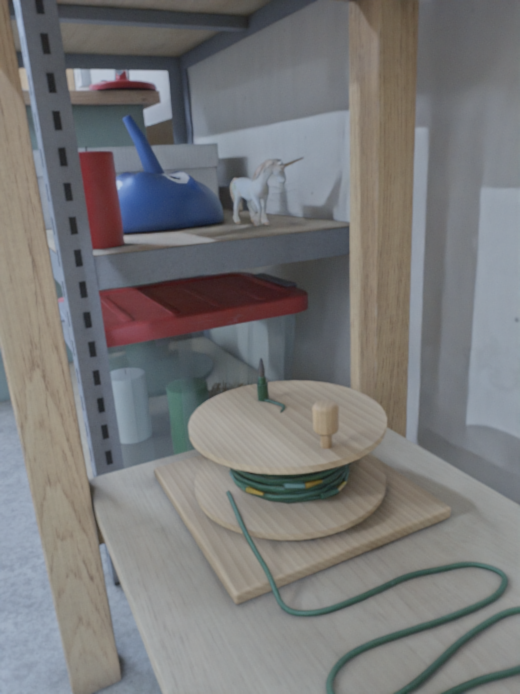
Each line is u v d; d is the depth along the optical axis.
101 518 0.548
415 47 0.611
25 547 0.893
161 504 0.565
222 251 0.745
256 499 0.521
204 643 0.397
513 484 0.691
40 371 0.519
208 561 0.477
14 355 0.505
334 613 0.417
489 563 0.458
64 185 0.635
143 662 0.671
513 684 0.353
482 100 0.629
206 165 1.131
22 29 0.585
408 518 0.502
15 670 0.670
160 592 0.447
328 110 0.891
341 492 0.525
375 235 0.653
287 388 0.609
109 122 1.432
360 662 0.375
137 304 0.927
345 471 0.533
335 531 0.477
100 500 0.578
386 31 0.591
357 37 0.618
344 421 0.524
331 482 0.520
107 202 0.715
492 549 0.474
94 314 0.687
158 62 1.375
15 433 1.296
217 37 1.181
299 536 0.471
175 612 0.426
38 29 0.586
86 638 0.612
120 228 0.742
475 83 0.633
